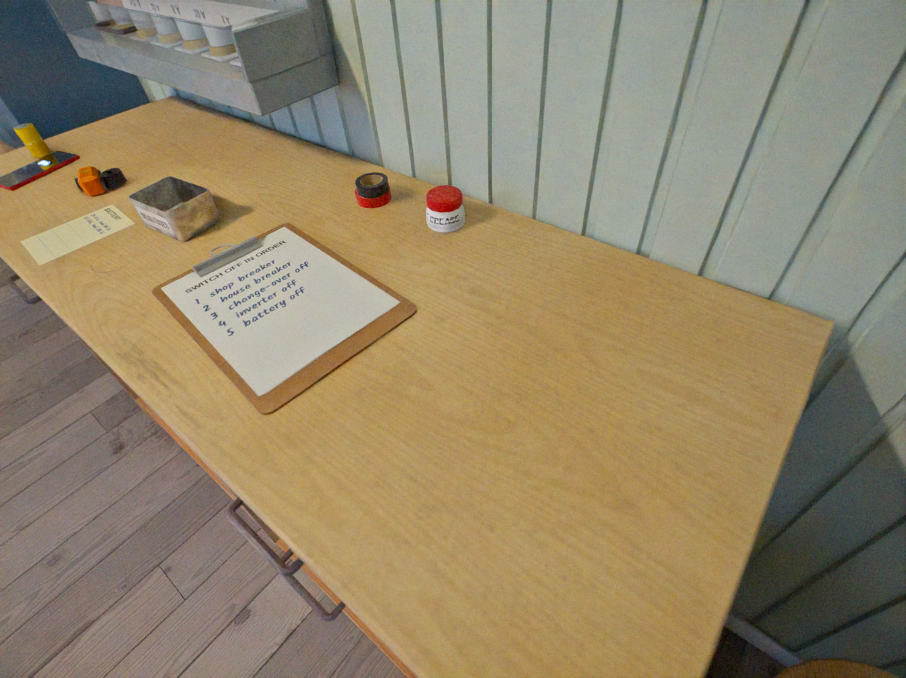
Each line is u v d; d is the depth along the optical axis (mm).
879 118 432
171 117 1142
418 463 453
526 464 445
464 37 637
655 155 571
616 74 551
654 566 376
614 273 630
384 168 885
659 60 509
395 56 729
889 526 679
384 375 533
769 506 794
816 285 544
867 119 434
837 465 674
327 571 390
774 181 508
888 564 711
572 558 384
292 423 495
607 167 619
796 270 554
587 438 460
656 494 417
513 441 463
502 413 487
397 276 656
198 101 1210
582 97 585
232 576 1245
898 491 631
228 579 1240
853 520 704
